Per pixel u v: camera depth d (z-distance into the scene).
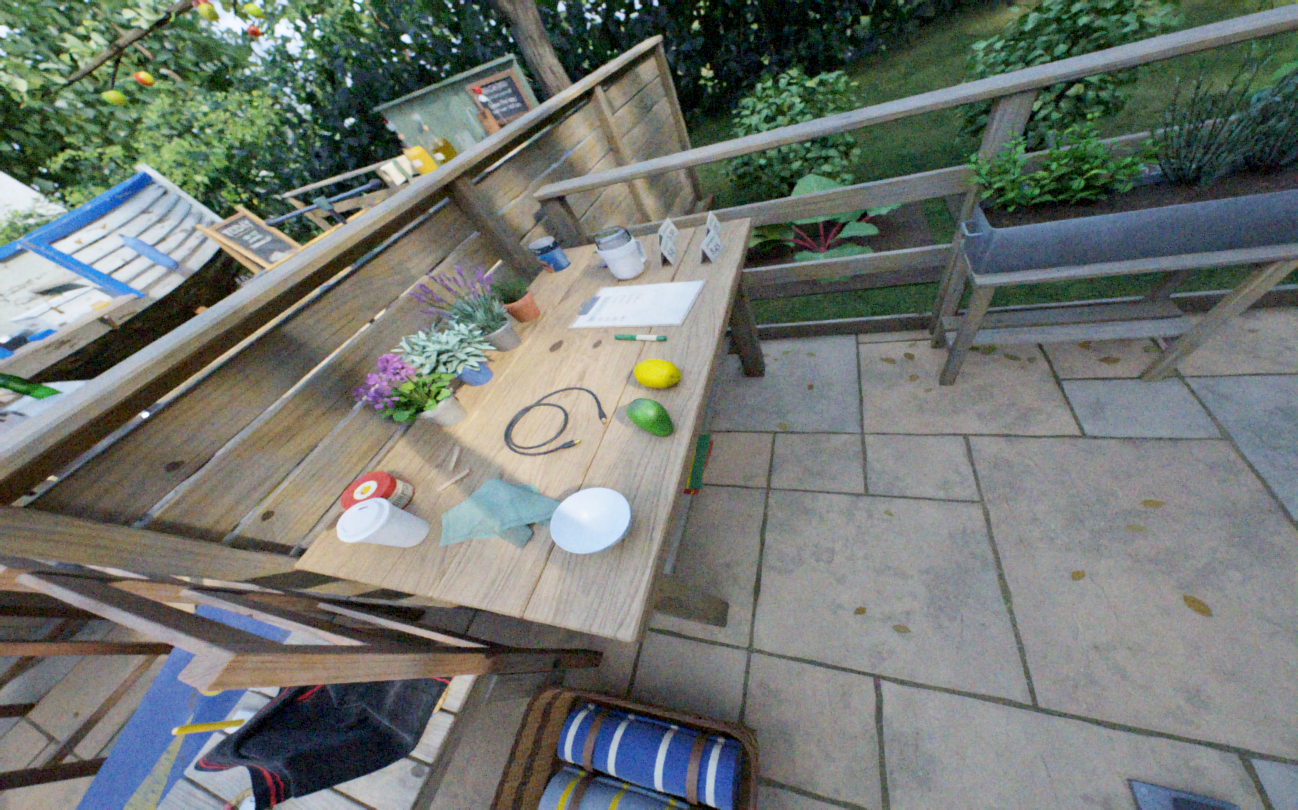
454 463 0.823
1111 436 1.240
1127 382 1.340
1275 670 0.836
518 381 0.981
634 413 0.698
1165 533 1.039
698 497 1.482
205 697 1.251
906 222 2.446
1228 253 0.944
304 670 0.520
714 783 0.849
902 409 1.504
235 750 0.767
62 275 3.904
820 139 2.462
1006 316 1.403
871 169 3.093
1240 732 0.794
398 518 0.669
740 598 1.208
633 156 2.467
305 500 0.882
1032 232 0.992
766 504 1.396
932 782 0.857
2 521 0.532
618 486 0.683
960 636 1.010
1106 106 2.268
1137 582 0.989
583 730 0.979
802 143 2.469
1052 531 1.110
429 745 0.811
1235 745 0.785
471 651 0.777
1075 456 1.226
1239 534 0.998
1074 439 1.261
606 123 1.992
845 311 2.051
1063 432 1.284
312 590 0.851
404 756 0.796
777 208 1.369
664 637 1.192
